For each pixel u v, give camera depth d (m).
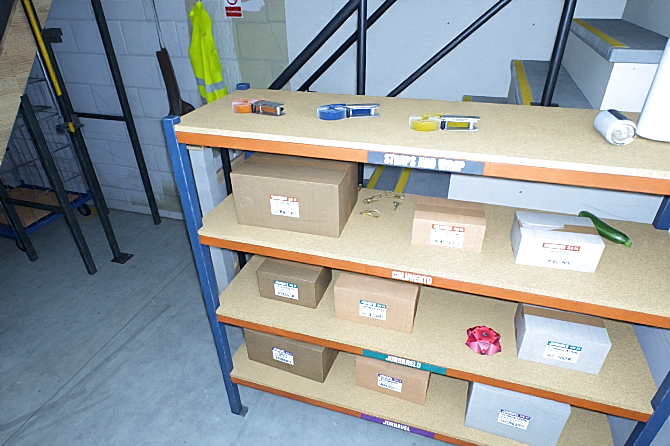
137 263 3.120
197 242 1.499
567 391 1.326
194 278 2.953
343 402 1.739
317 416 2.018
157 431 1.966
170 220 3.660
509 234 1.416
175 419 2.018
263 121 1.290
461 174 1.639
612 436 1.711
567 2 1.283
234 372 1.881
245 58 2.722
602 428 1.620
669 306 1.103
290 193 1.376
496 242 1.376
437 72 2.404
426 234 1.342
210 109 1.416
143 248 3.291
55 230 3.551
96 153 3.576
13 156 3.931
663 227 1.418
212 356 2.347
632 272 1.228
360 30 1.505
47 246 3.341
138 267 3.077
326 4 2.403
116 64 2.934
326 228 1.408
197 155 1.995
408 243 1.380
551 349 1.380
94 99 3.287
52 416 2.044
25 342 2.463
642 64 1.283
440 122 1.188
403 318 1.520
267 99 1.515
